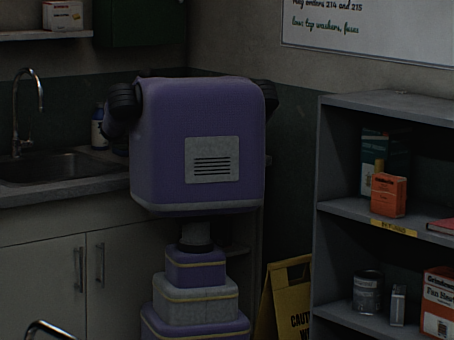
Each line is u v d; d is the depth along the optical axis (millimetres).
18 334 4048
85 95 4732
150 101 3824
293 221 4636
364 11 4207
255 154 3933
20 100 4537
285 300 4290
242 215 4768
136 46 4856
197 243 4052
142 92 3923
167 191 3848
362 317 4011
